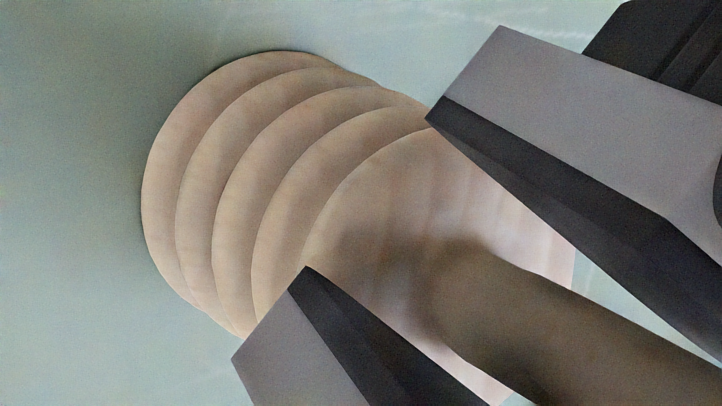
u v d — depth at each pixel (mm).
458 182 110
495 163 89
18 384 127
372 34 135
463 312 107
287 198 112
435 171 109
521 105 89
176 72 127
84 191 126
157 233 127
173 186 126
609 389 95
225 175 121
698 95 84
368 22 135
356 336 87
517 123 88
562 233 104
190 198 122
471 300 107
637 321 158
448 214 110
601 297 155
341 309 93
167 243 127
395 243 109
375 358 83
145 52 126
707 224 69
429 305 110
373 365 83
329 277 108
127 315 131
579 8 145
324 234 108
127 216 128
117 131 126
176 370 134
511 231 113
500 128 90
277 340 96
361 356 85
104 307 129
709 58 86
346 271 108
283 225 112
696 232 69
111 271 129
